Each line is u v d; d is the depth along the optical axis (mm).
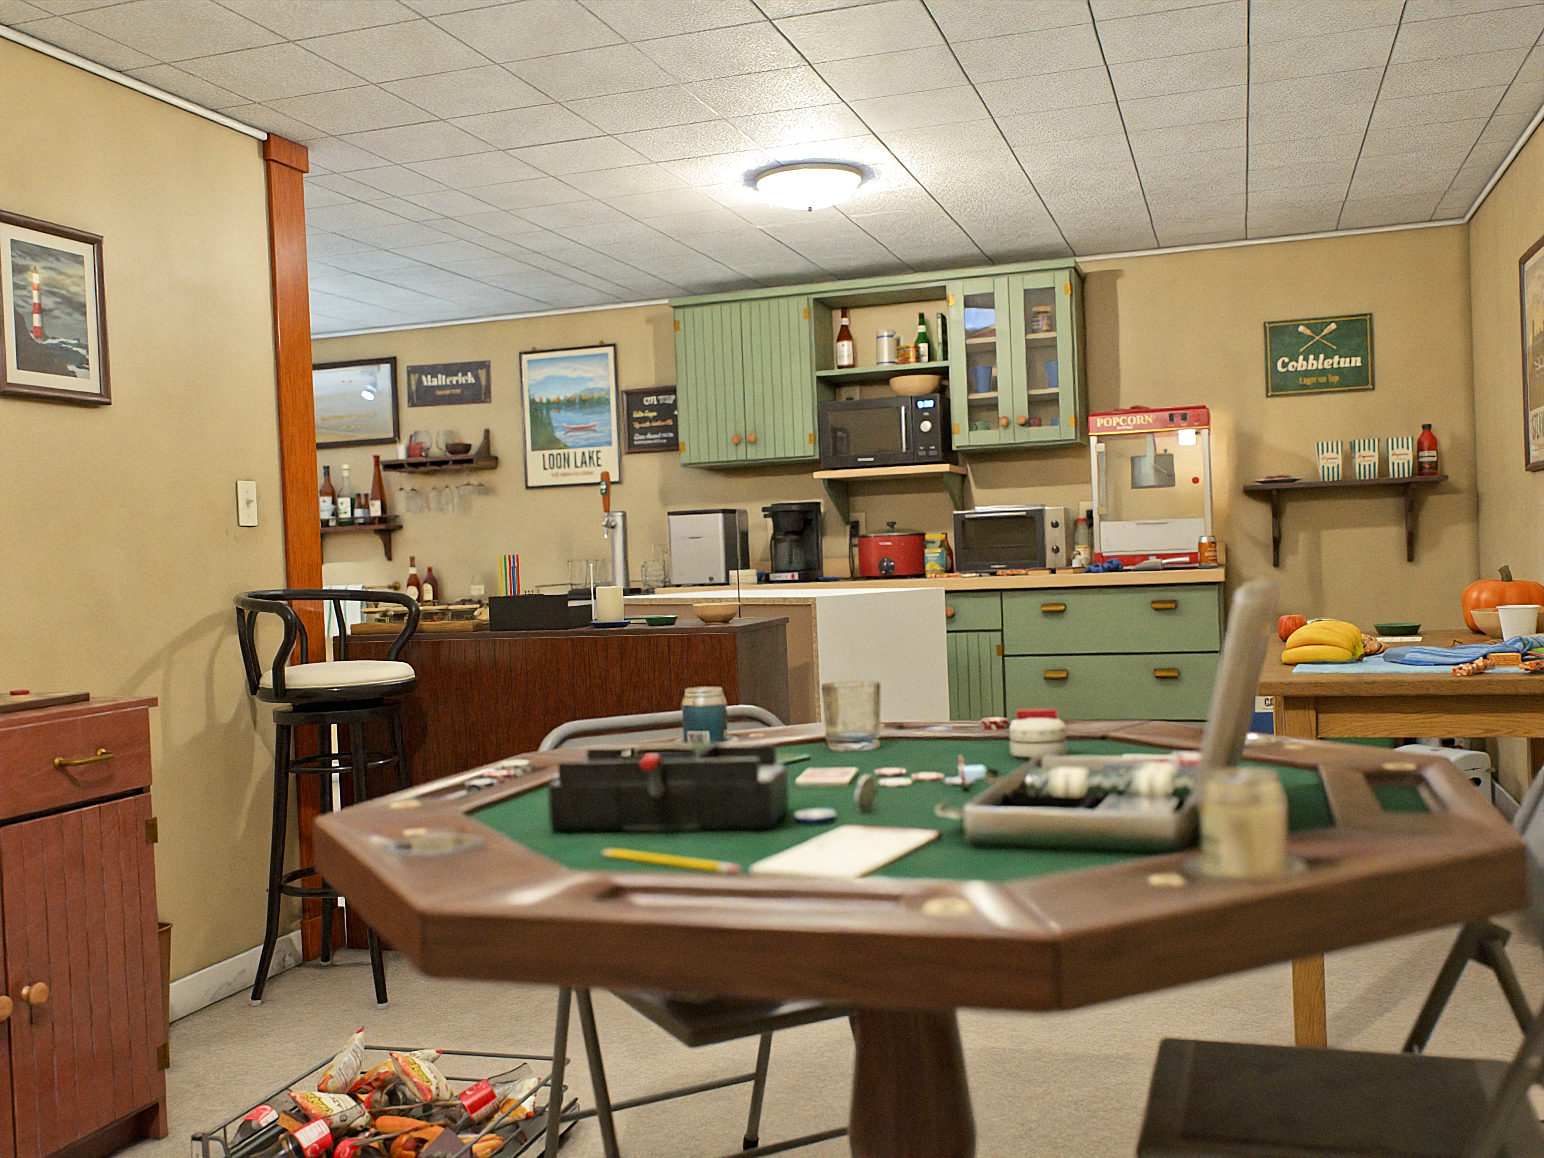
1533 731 2743
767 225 5183
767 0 3065
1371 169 4726
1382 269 5634
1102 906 1084
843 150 4239
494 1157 2507
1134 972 1046
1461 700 2779
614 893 1220
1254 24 3331
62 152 3183
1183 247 5840
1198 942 1074
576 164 4268
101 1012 2539
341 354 7087
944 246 5664
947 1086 1625
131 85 3367
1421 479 5374
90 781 2533
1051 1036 3051
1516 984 1643
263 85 3464
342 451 7103
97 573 3239
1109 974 1036
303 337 3958
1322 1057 1662
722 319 6125
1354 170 4751
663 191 4630
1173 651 5342
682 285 6253
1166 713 5356
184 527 3510
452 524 6929
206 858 3545
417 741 3908
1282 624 3771
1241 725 1396
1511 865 1232
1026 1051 2968
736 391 6116
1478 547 5562
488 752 3842
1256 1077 1610
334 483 7123
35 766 2420
